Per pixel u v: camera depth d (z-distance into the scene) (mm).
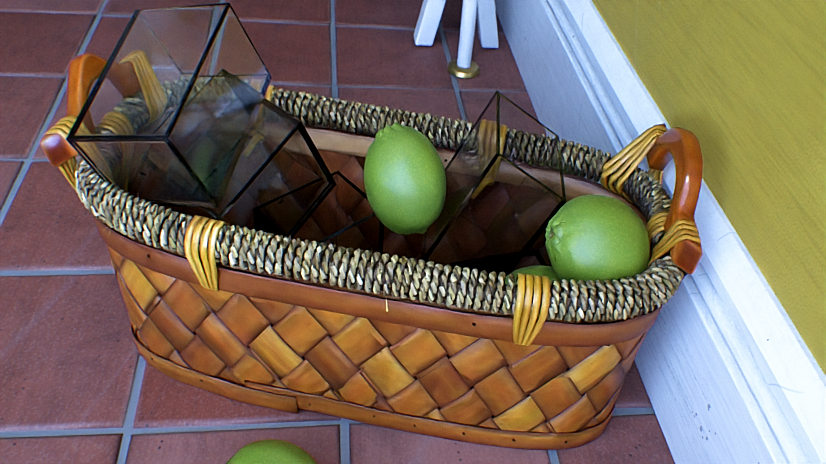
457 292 474
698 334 538
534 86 946
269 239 479
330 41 1031
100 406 559
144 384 578
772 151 481
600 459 571
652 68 653
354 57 1002
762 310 474
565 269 500
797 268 455
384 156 545
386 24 1084
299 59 981
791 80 461
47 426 543
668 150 545
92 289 646
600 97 727
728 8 532
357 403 560
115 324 620
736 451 489
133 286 540
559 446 569
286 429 561
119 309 632
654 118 633
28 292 637
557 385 527
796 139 456
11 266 657
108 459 528
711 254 523
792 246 460
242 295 509
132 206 491
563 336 493
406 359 522
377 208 556
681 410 563
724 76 538
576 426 561
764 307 474
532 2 957
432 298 472
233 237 484
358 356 527
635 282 482
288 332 523
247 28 1030
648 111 642
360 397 555
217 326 533
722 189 540
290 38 1022
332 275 474
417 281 470
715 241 526
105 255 678
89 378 577
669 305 582
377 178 546
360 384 546
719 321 512
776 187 476
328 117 611
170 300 530
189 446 543
